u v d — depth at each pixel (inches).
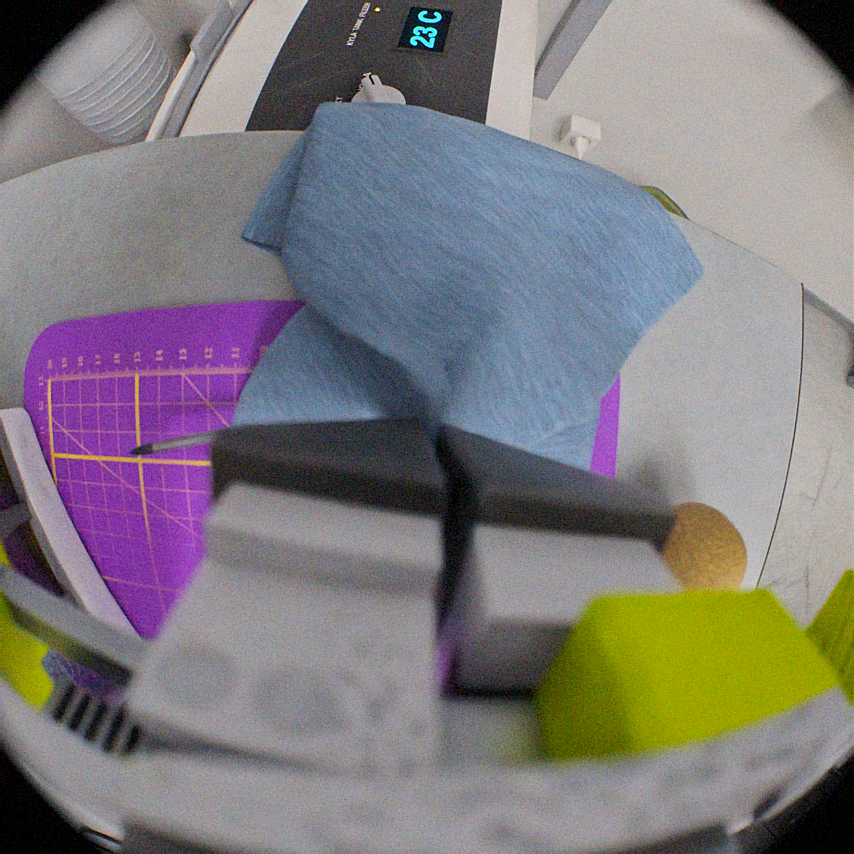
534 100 25.28
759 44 10.43
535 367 4.33
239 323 5.02
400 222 4.69
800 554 49.98
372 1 9.87
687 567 4.43
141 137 14.05
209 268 4.98
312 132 4.49
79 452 4.89
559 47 17.47
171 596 5.28
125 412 4.94
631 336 5.51
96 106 9.85
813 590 51.95
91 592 4.61
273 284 5.11
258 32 9.63
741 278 5.81
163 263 4.88
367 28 10.07
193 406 5.06
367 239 4.47
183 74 9.68
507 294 4.35
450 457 2.78
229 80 9.86
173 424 5.05
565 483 2.02
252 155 4.84
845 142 13.40
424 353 4.02
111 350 4.82
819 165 18.06
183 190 4.78
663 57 16.07
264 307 5.03
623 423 5.81
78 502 4.96
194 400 5.05
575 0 13.21
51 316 4.68
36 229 4.40
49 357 4.66
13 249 4.35
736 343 5.91
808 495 48.73
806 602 52.03
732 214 32.88
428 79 10.61
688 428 5.95
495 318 4.18
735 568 4.25
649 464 5.93
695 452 6.01
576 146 27.18
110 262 4.75
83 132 12.57
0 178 8.03
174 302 4.97
